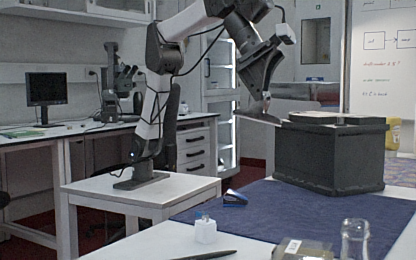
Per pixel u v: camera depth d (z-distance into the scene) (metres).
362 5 1.703
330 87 2.929
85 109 3.331
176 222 0.890
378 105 1.707
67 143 2.341
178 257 0.717
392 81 1.669
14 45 2.825
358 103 1.750
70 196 1.243
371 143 1.090
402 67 1.643
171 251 0.742
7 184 2.758
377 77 1.698
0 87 2.764
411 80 1.630
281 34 0.914
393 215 0.908
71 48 3.193
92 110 3.388
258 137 4.973
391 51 1.660
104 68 2.985
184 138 3.223
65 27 3.140
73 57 3.212
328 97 2.932
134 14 3.248
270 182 1.202
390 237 0.785
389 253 0.725
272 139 3.461
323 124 1.092
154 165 2.525
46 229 3.020
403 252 0.728
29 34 2.909
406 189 1.130
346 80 1.778
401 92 1.654
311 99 2.914
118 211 1.155
